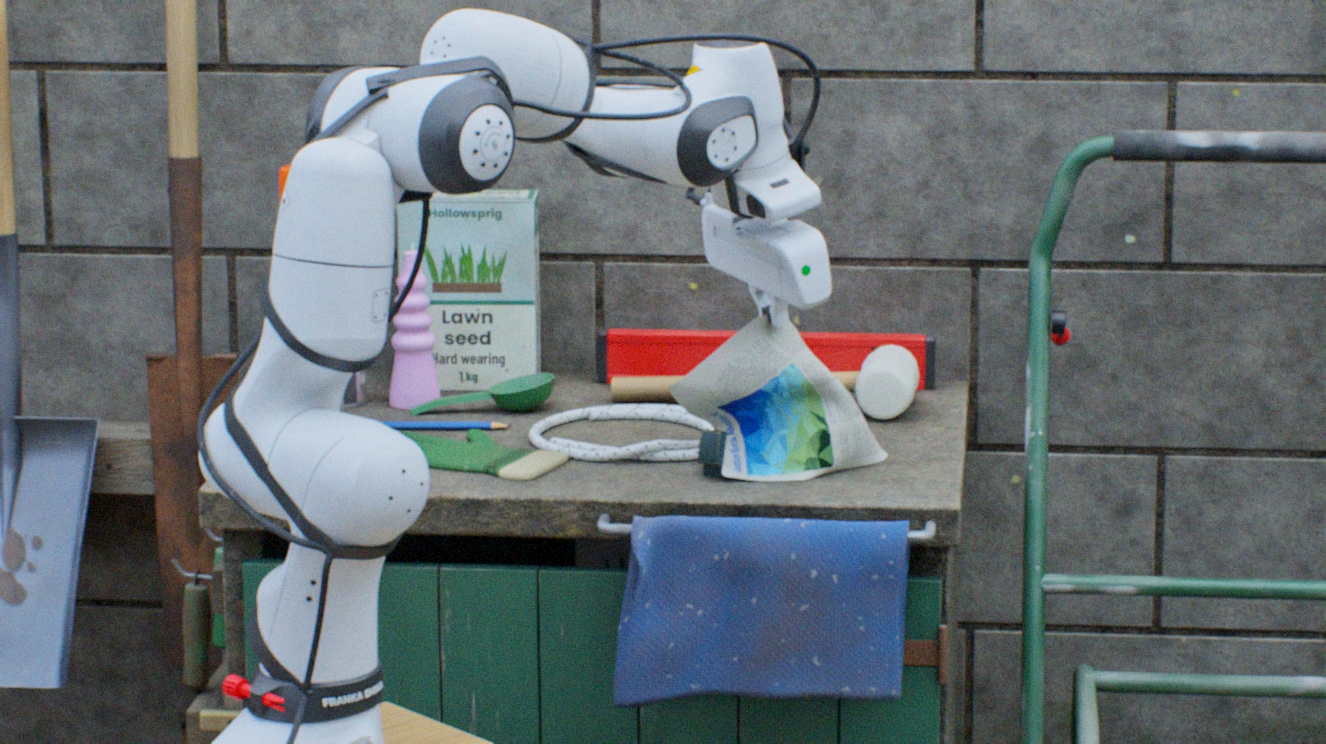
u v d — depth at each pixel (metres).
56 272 4.077
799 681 3.455
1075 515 4.014
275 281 3.048
